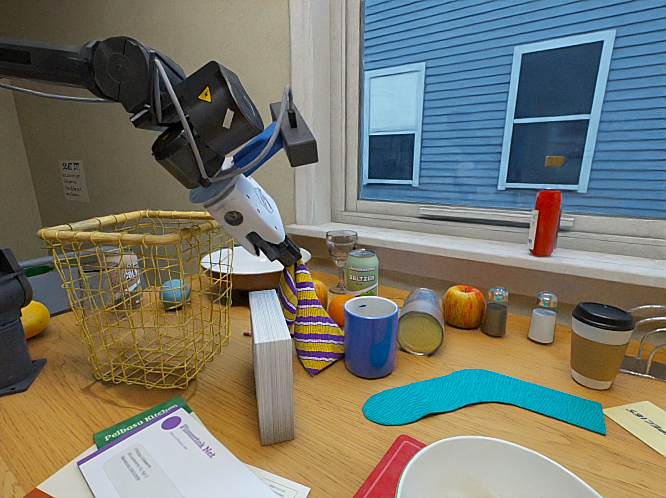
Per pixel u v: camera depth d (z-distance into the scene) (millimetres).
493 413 424
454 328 638
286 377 363
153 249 1527
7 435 395
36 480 339
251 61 992
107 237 396
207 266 792
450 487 285
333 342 523
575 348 473
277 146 393
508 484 283
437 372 505
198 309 723
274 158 1019
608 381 460
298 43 877
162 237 387
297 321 527
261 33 951
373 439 384
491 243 768
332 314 635
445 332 623
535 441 382
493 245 750
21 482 337
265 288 712
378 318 463
